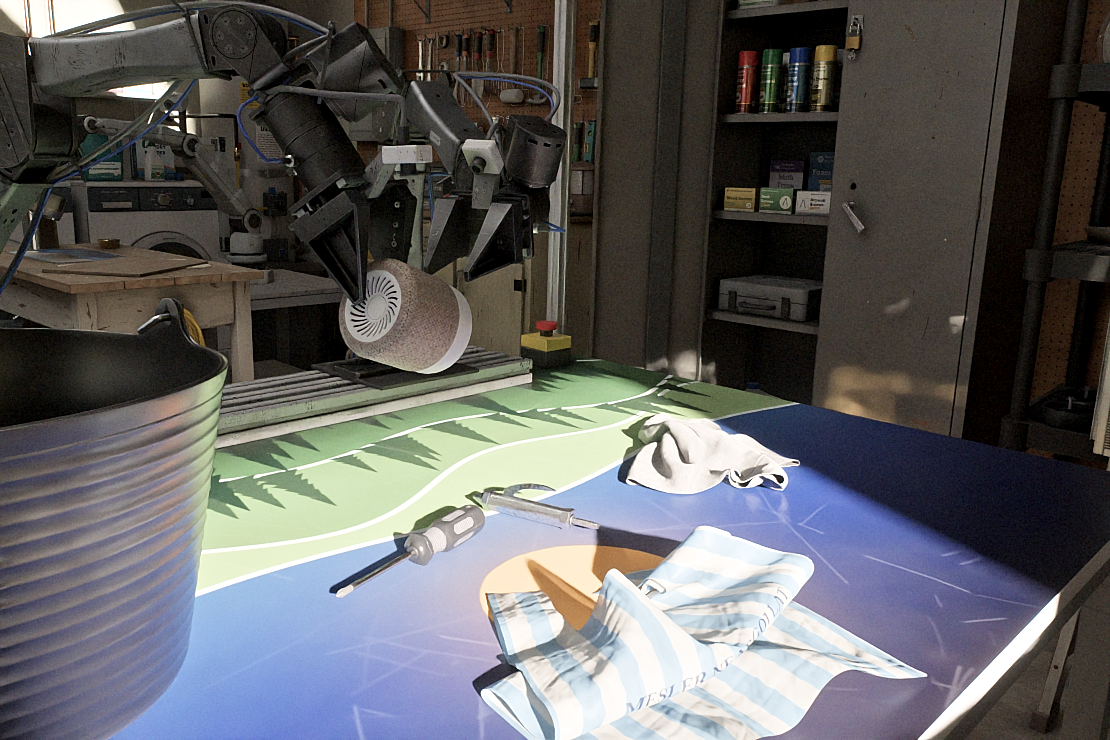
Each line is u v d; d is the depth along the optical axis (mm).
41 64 856
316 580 804
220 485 1029
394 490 1028
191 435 573
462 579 813
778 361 3362
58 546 500
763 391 3423
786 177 3181
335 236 852
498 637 716
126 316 2249
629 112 2779
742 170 3154
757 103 3014
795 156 3203
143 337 731
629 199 2842
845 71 2605
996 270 2506
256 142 4884
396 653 688
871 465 1163
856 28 2564
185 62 847
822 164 3074
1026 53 2386
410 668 669
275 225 5037
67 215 4044
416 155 833
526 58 4023
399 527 925
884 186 2575
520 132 1025
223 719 602
